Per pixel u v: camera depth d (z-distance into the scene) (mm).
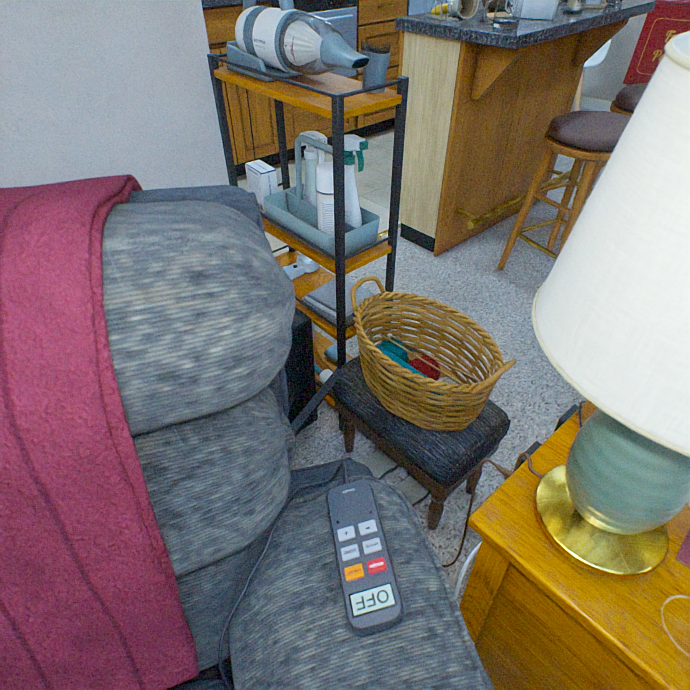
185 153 1258
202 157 1293
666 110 327
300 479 766
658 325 345
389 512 605
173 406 385
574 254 420
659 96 337
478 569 749
